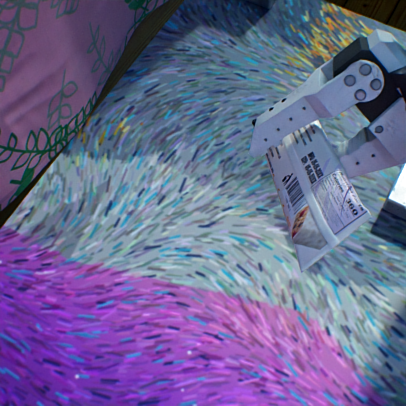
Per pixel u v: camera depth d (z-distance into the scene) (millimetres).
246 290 515
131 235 541
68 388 480
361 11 1632
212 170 569
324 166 367
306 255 336
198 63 628
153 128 592
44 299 515
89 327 503
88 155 580
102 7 565
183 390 478
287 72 619
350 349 489
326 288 513
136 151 581
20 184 556
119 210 552
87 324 504
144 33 1614
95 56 581
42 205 557
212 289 516
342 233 327
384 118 370
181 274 523
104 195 560
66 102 555
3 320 507
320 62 624
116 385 481
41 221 549
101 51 590
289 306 507
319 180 360
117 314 508
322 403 470
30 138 537
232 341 495
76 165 575
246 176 565
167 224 545
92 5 546
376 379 477
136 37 1608
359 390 474
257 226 542
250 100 604
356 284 514
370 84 360
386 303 506
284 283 516
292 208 364
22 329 504
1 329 504
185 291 516
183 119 596
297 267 523
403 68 356
